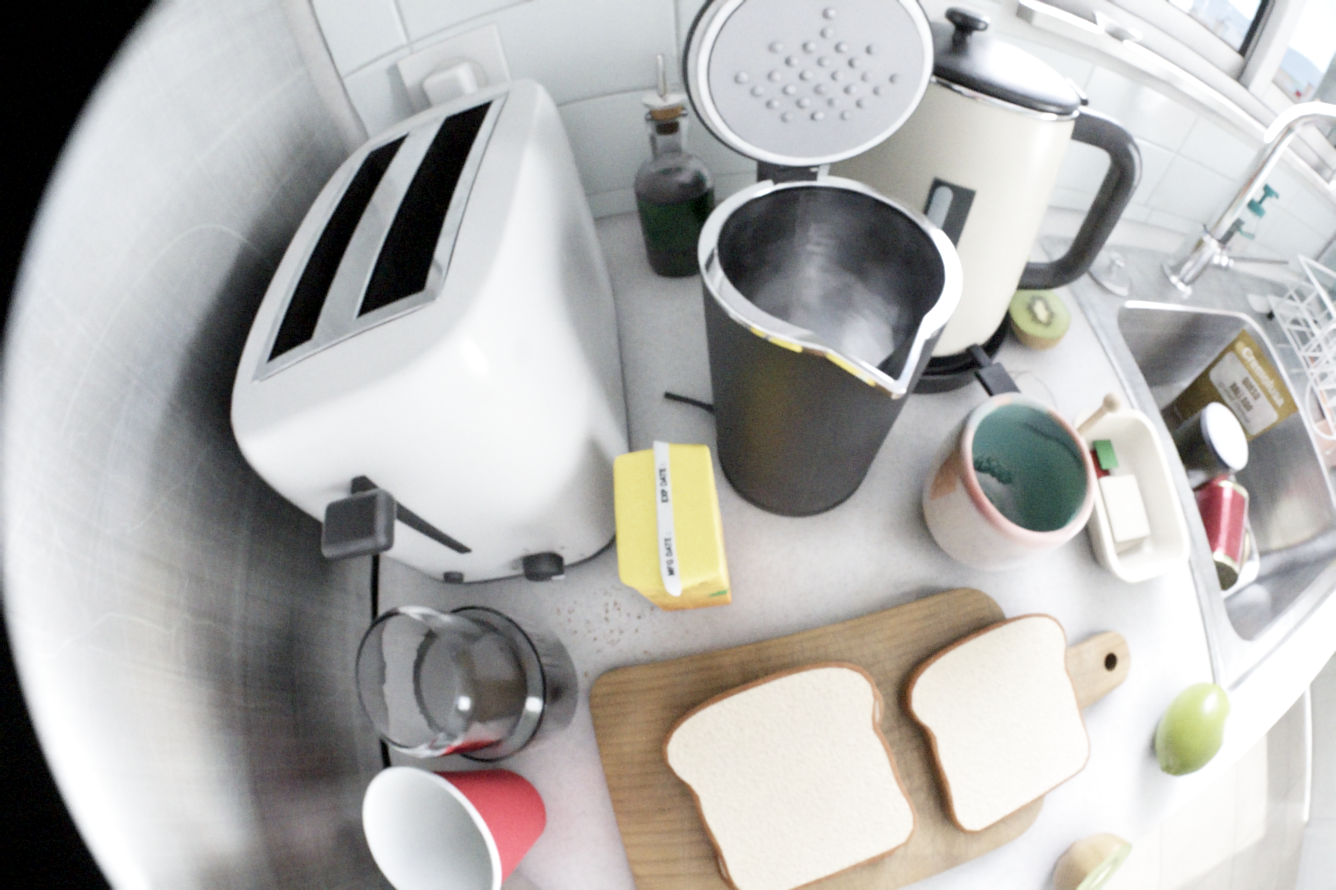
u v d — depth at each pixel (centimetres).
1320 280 54.9
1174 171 38.0
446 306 12.9
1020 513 29.0
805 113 14.4
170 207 7.6
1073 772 21.3
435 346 12.3
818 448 21.3
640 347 35.2
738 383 19.2
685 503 19.5
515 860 16.7
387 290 15.0
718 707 22.0
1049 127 16.7
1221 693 20.2
